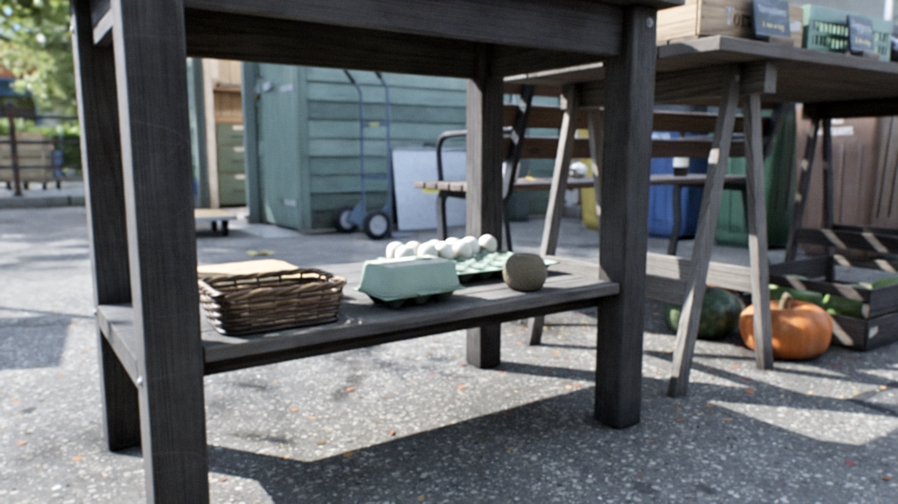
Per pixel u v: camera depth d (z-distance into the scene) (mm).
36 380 1647
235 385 1606
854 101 2550
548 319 2243
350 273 1413
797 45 1587
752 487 1114
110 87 1175
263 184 5230
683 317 1524
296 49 1375
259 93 5154
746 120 1568
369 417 1408
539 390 1568
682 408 1458
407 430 1341
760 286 1659
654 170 4361
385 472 1165
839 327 1916
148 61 787
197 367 860
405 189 4931
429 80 5004
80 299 2567
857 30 1664
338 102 4627
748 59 1460
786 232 3918
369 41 1464
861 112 2533
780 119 2927
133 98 782
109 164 1188
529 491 1099
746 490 1104
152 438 841
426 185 2435
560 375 1674
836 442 1288
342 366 1747
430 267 1099
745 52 1367
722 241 4033
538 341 1948
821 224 3521
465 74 1613
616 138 1282
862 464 1198
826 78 1836
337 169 4673
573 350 1888
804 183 2646
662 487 1113
